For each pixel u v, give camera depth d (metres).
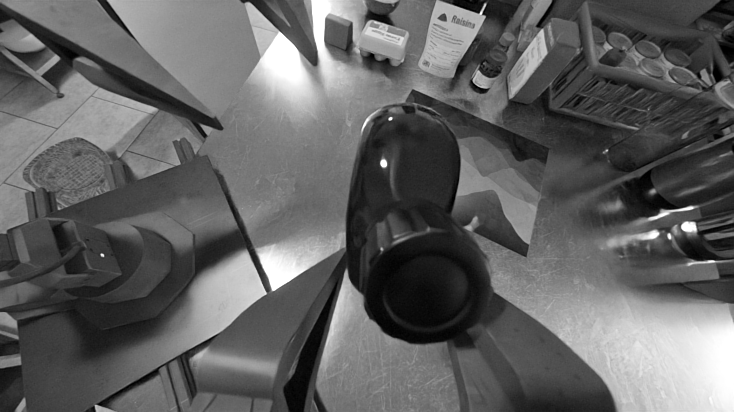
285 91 0.744
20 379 0.984
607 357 0.538
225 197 0.563
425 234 0.055
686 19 0.817
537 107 0.815
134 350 0.437
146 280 0.441
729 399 0.528
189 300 0.475
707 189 0.595
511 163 0.716
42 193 0.534
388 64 0.830
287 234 0.578
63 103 1.692
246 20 1.279
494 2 1.031
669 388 0.525
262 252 0.557
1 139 1.552
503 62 0.736
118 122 1.673
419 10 0.962
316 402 0.462
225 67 1.355
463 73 0.846
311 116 0.717
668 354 0.552
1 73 1.739
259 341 0.066
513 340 0.070
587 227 0.658
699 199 0.617
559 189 0.697
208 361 0.062
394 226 0.061
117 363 0.428
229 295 0.485
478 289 0.058
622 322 0.570
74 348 0.431
